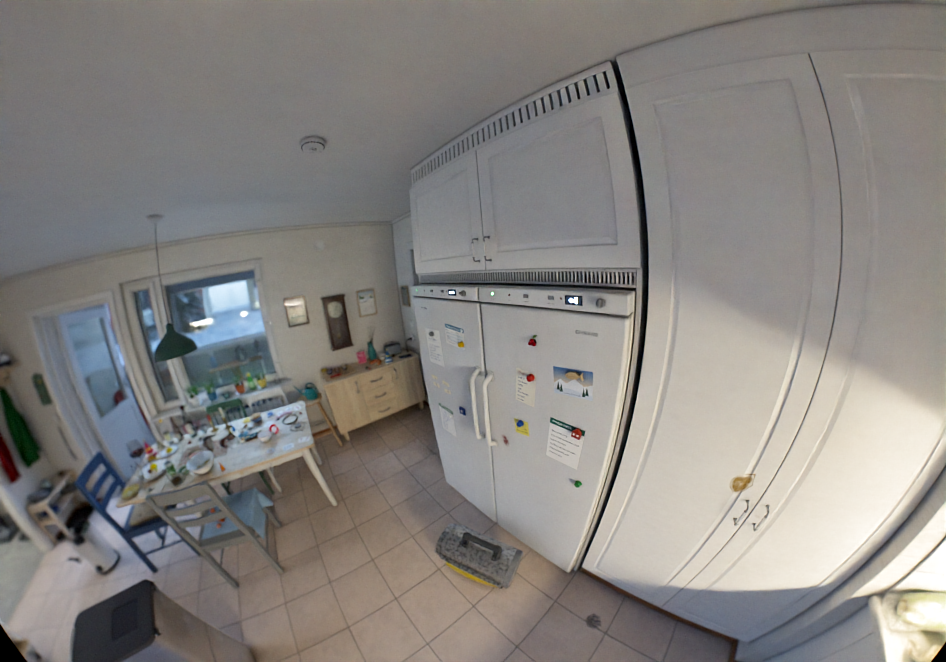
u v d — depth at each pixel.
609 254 0.644
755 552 0.297
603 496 0.782
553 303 0.757
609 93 0.512
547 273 0.843
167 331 0.875
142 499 0.453
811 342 0.267
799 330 0.290
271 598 0.614
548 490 0.912
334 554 1.050
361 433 2.522
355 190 1.550
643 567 0.612
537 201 0.781
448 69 0.545
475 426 1.126
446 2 0.302
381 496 1.647
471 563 0.912
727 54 0.244
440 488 1.768
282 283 2.109
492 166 0.887
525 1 0.303
